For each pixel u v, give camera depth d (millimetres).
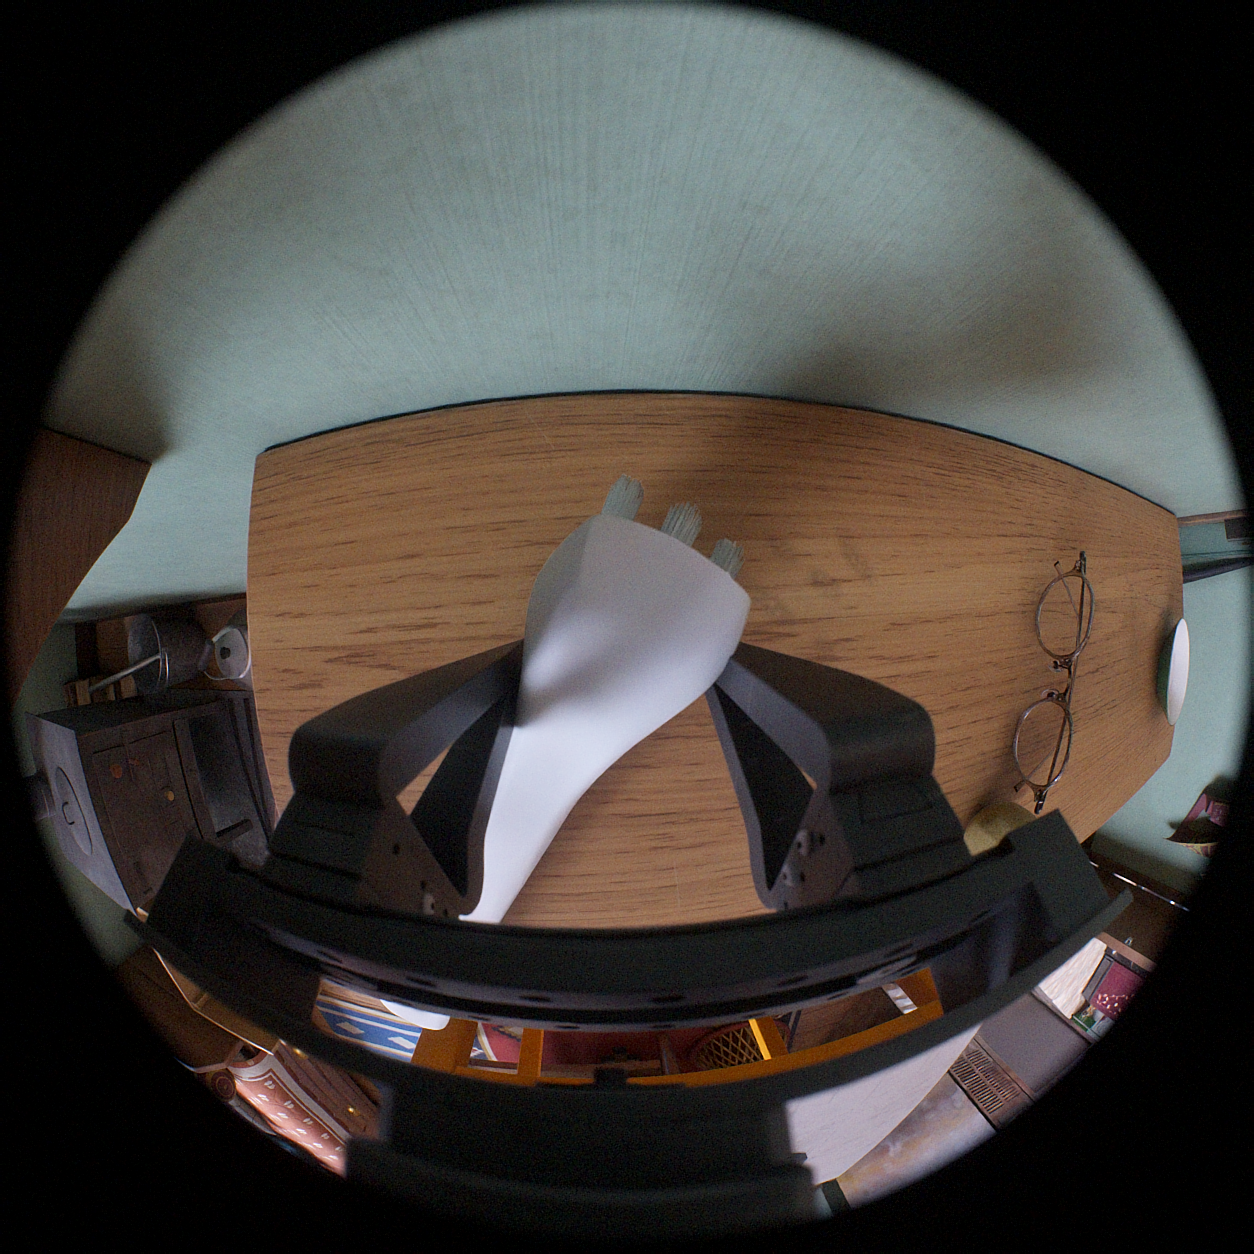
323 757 56
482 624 159
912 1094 177
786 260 83
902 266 75
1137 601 193
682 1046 897
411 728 66
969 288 74
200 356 72
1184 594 577
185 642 692
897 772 56
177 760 585
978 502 174
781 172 53
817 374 145
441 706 77
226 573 442
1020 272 57
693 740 165
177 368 70
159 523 190
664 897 166
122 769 404
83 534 74
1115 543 188
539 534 159
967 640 175
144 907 423
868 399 162
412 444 155
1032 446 176
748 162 51
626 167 55
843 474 168
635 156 52
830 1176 184
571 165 53
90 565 80
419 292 87
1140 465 143
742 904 169
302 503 151
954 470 173
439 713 76
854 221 63
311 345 94
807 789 90
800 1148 170
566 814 128
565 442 159
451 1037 222
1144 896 496
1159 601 200
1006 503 176
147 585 388
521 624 160
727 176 56
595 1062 879
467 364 130
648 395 161
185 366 72
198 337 64
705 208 67
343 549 154
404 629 156
